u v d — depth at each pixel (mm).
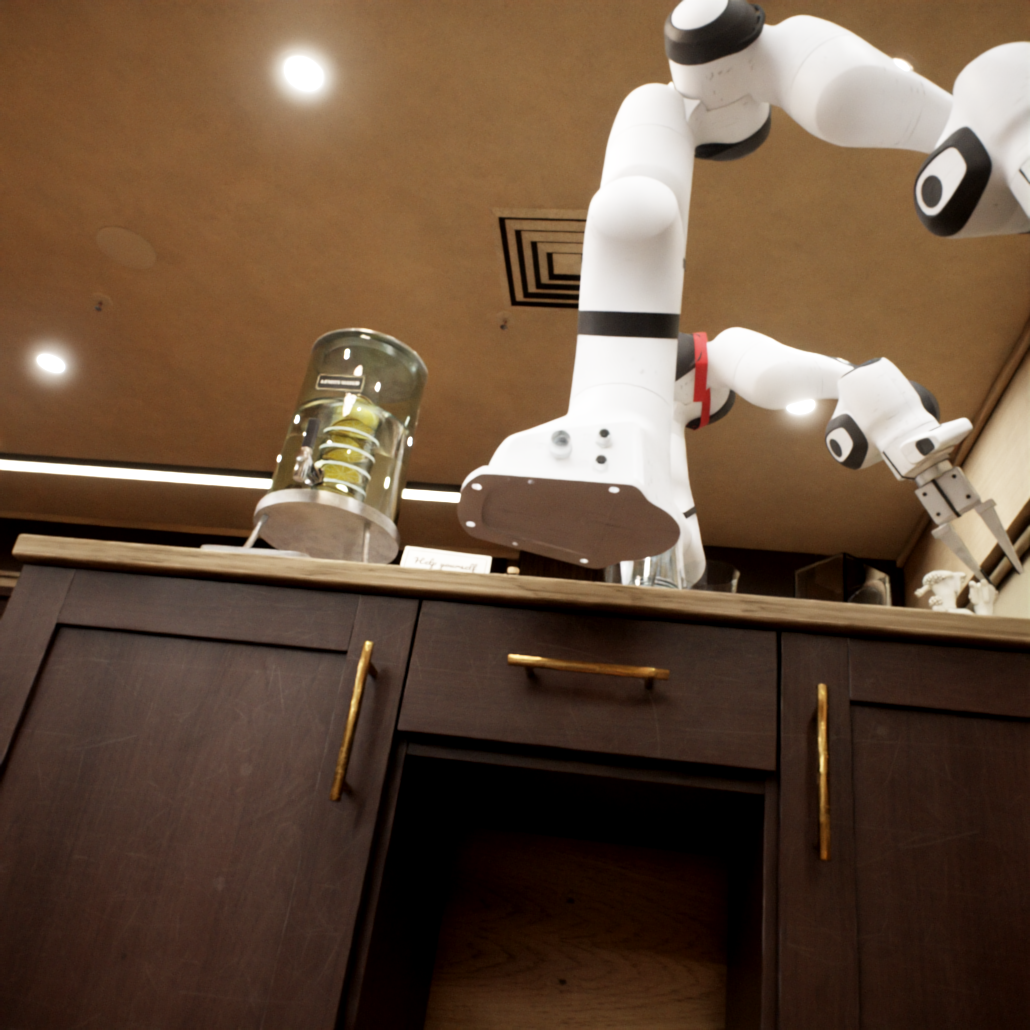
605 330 1026
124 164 3239
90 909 984
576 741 1013
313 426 1337
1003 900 911
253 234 3451
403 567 1114
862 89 1088
